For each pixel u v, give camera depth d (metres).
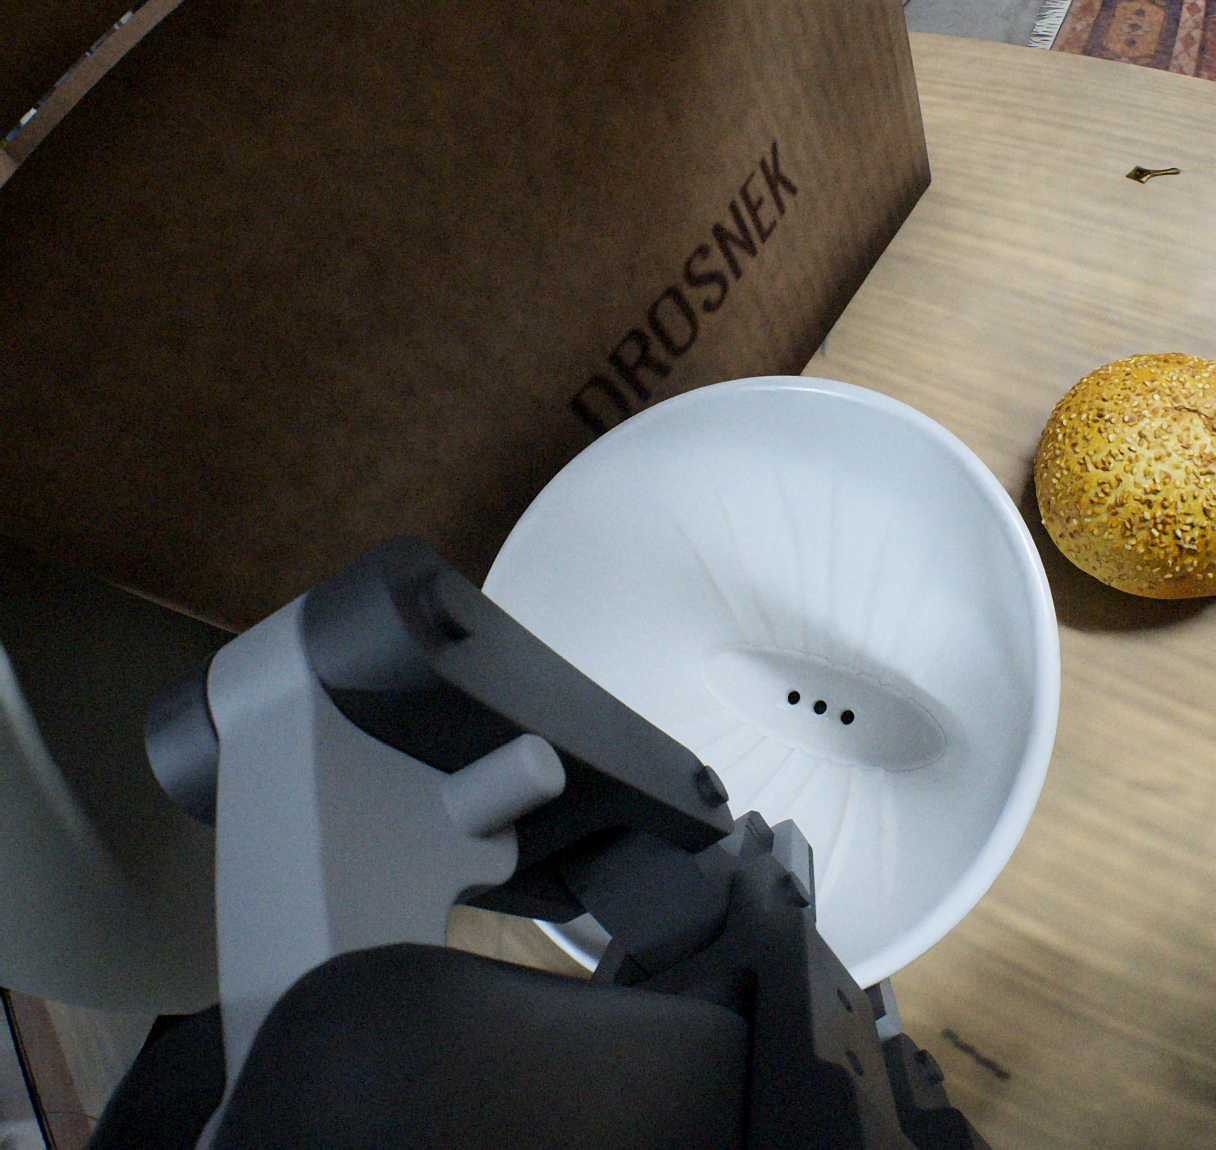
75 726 0.091
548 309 0.136
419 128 0.100
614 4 0.123
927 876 0.098
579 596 0.151
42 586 0.099
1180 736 0.148
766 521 0.159
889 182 0.247
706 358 0.186
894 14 0.210
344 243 0.097
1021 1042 0.118
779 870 0.076
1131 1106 0.101
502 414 0.137
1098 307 0.224
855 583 0.157
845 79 0.203
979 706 0.134
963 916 0.080
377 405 0.113
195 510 0.088
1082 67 0.296
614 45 0.127
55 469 0.067
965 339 0.232
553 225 0.130
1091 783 0.149
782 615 0.173
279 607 0.105
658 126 0.144
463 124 0.106
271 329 0.092
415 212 0.105
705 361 0.186
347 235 0.097
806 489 0.151
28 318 0.060
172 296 0.077
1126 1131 0.098
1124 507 0.156
